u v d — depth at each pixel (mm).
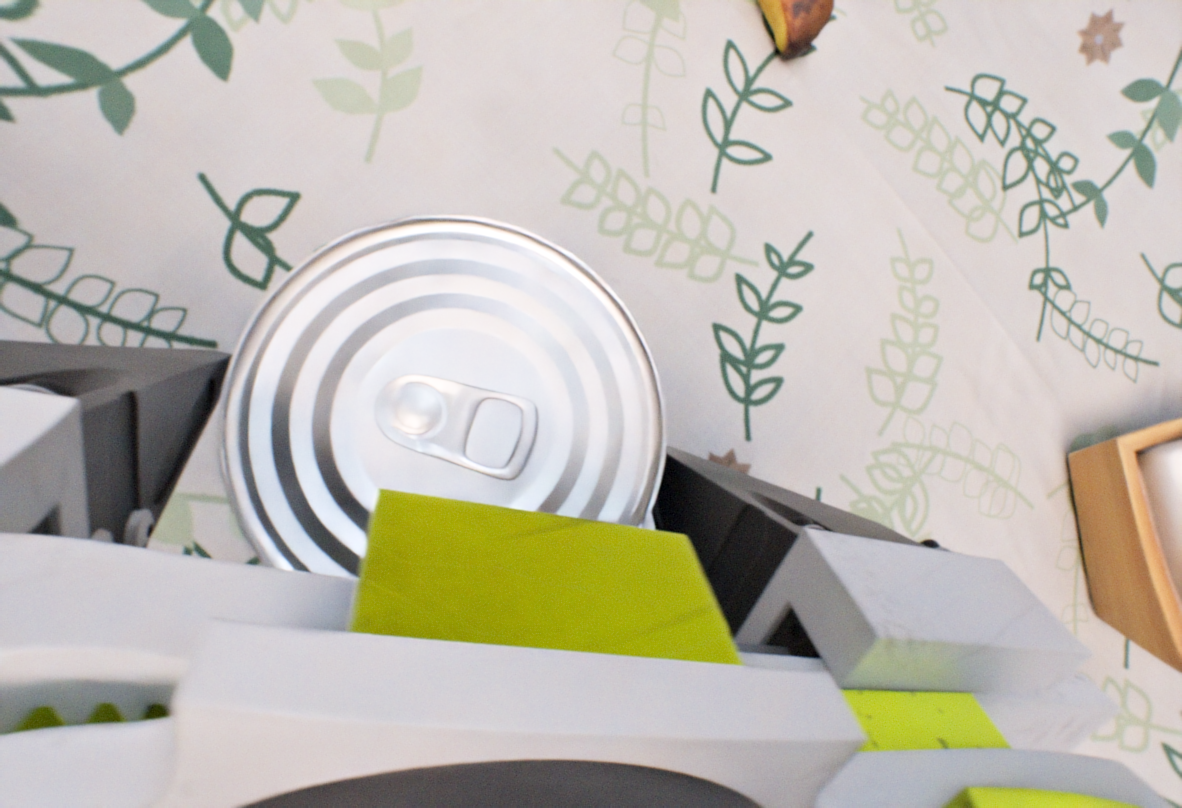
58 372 77
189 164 194
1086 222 292
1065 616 276
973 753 62
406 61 213
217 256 195
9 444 54
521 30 224
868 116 261
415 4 215
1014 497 271
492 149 219
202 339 193
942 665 80
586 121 229
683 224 236
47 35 187
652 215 233
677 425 232
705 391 235
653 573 52
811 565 88
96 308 185
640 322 230
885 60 265
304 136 203
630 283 230
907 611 81
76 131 186
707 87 242
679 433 232
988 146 278
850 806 51
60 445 60
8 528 55
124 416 77
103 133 188
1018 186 281
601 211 228
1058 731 96
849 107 259
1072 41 294
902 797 54
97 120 188
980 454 267
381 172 209
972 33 280
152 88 192
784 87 251
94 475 69
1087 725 96
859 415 252
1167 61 306
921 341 261
